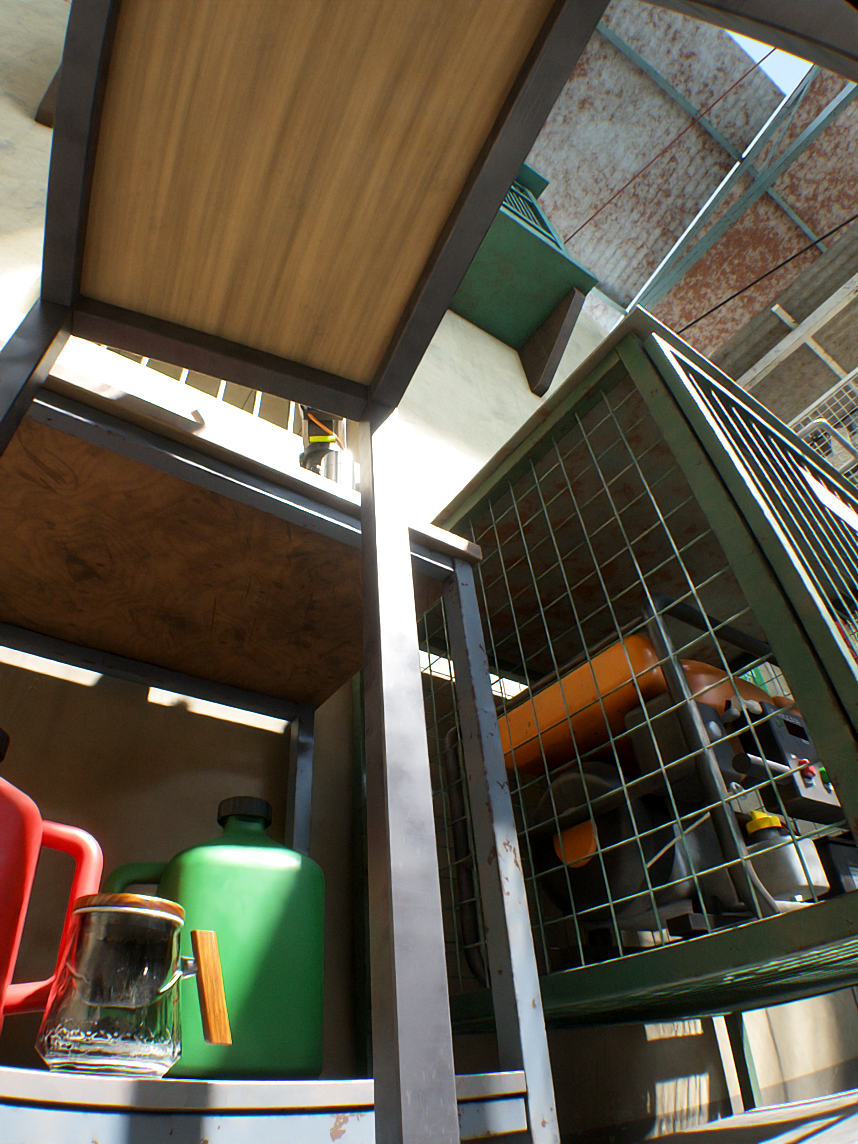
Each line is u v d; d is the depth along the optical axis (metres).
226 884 0.581
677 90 3.827
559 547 1.165
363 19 0.415
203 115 0.460
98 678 0.967
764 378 3.575
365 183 0.506
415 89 0.452
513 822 0.596
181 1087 0.337
